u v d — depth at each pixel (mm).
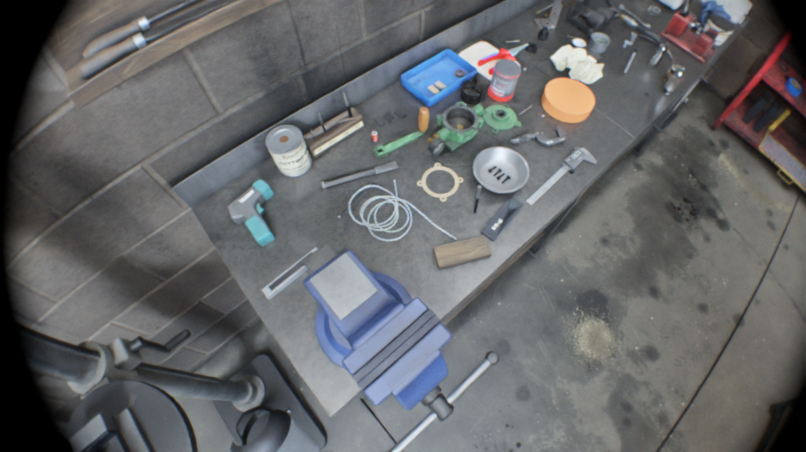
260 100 836
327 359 723
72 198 654
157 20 522
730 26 1201
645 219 1920
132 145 683
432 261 825
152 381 821
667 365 1564
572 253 1819
